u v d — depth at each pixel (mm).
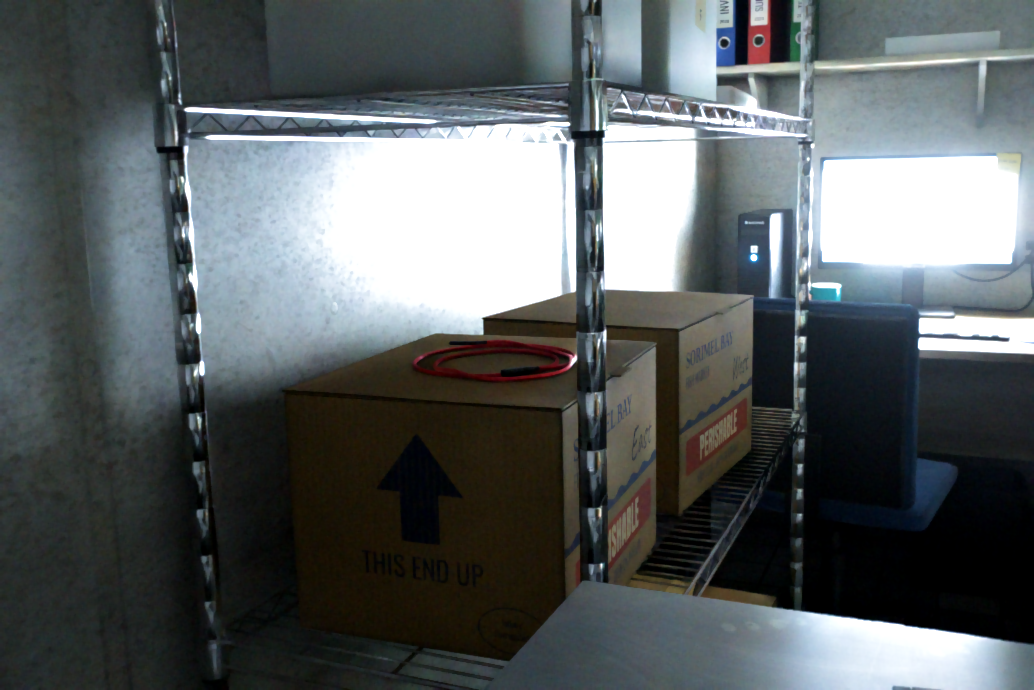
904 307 2007
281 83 995
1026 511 3054
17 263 877
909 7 2951
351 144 1338
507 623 1007
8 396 875
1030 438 2858
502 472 981
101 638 983
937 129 2976
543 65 931
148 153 1010
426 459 1010
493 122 858
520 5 886
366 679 1435
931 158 2802
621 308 1570
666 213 2737
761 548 3175
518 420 966
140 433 1017
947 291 3039
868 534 3250
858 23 3011
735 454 1639
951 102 2949
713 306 1557
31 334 893
